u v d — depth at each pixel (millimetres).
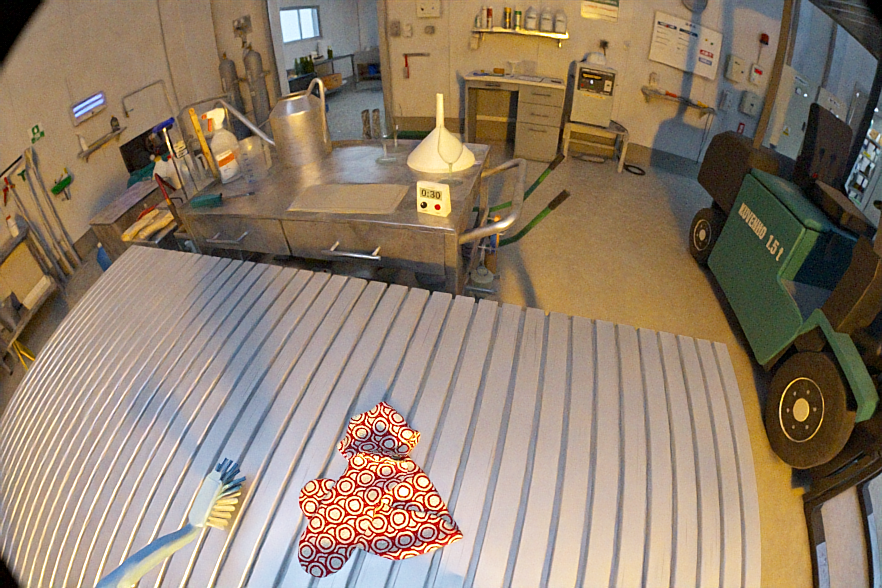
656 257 2113
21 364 1308
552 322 549
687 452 378
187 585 248
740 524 290
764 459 1077
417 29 2854
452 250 742
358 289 605
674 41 2259
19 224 1383
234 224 832
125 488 309
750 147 1327
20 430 301
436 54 3041
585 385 464
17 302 1486
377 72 7693
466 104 2928
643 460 378
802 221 991
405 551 304
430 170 907
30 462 266
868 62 1041
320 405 444
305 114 897
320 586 277
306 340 525
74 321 544
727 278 1637
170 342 512
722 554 272
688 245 2242
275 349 509
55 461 293
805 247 1043
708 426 400
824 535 682
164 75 2716
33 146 1293
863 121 823
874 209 2087
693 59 2313
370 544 316
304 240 820
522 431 419
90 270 2185
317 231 789
